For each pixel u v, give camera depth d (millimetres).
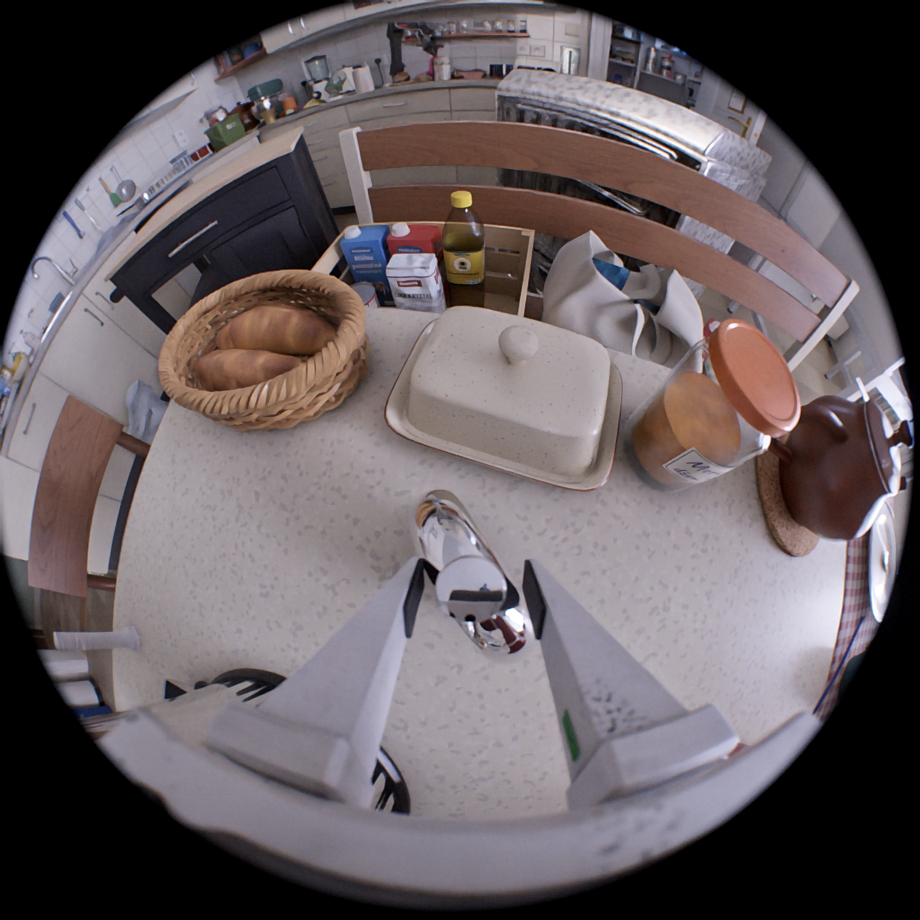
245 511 219
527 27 456
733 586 163
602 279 343
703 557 177
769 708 106
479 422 183
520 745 145
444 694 165
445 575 87
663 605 170
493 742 148
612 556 187
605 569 185
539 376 174
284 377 182
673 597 171
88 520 289
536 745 144
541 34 485
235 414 198
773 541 168
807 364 1038
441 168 1245
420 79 717
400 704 163
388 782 127
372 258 517
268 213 466
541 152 374
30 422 391
